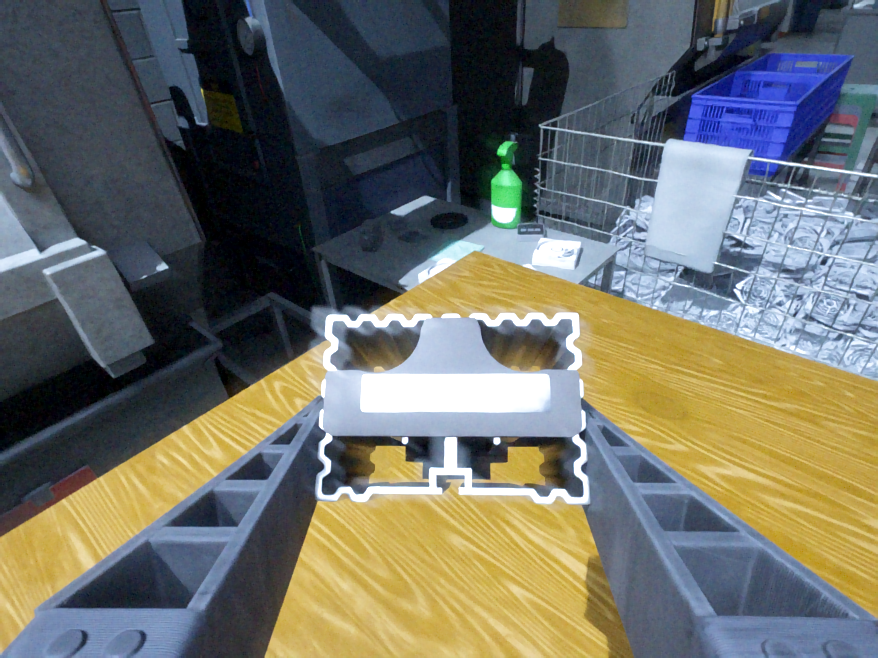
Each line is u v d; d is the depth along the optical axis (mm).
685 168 1318
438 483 139
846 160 3106
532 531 469
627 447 119
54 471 983
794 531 454
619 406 592
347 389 134
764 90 2600
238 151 2025
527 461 535
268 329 2335
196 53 1882
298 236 2054
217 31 1727
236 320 1676
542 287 817
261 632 95
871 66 4246
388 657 391
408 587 434
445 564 449
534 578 434
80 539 493
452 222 1681
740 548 87
